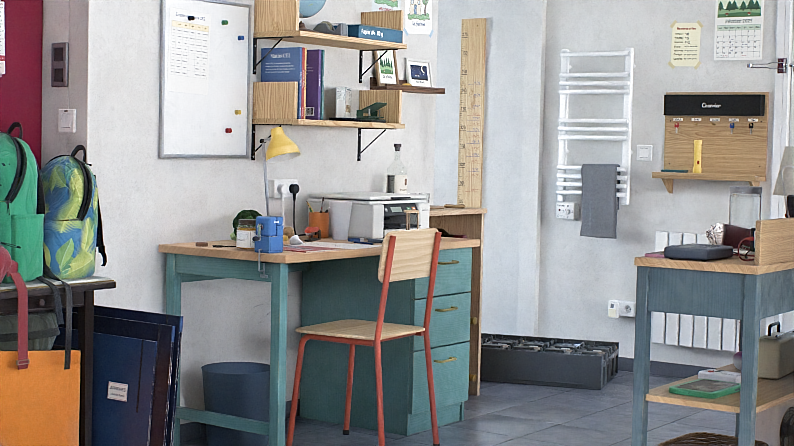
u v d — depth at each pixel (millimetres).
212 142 4971
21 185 4126
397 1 5884
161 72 4742
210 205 4997
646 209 6657
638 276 3894
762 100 6239
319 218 5245
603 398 5998
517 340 6695
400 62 5928
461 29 7241
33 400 4138
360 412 5262
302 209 5432
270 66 5119
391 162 5912
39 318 4211
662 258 3868
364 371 5243
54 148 4598
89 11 4476
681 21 6513
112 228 4609
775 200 6256
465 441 5062
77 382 4283
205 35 4910
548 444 5039
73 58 4526
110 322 4410
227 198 5070
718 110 6347
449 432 5216
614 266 6772
